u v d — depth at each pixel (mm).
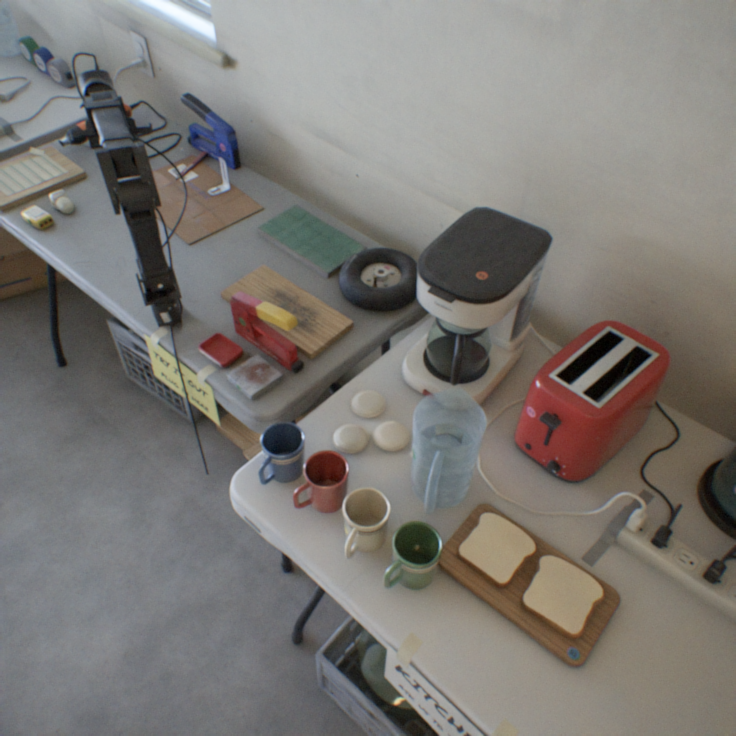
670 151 1267
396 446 1417
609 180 1373
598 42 1252
